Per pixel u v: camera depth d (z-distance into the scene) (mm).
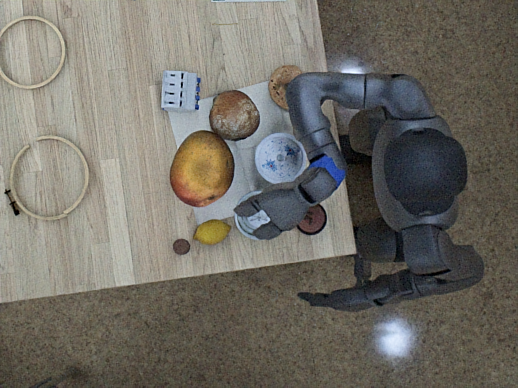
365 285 2748
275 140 2680
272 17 2792
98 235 2756
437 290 2630
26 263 2762
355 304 2755
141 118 2787
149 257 2738
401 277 2688
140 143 2778
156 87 2794
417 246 2435
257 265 2712
